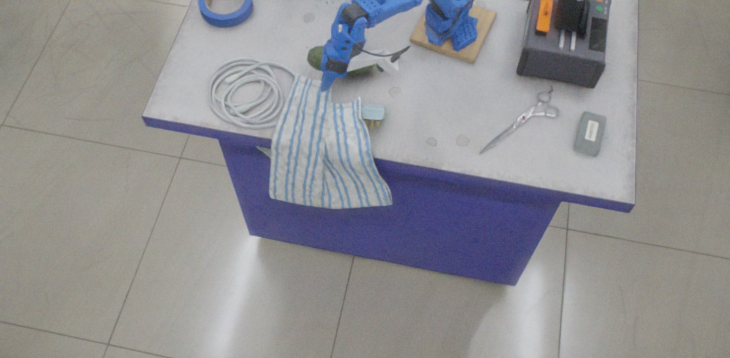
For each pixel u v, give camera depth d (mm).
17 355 1877
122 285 1977
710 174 2167
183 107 1354
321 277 1992
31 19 2455
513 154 1307
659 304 1960
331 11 1477
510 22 1465
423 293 1971
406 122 1341
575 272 2005
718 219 2091
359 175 1337
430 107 1358
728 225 2082
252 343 1898
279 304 1952
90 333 1908
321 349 1892
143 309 1942
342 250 1946
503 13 1477
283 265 2009
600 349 1897
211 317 1933
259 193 1739
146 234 2054
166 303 1951
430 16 1333
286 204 1763
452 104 1362
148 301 1954
